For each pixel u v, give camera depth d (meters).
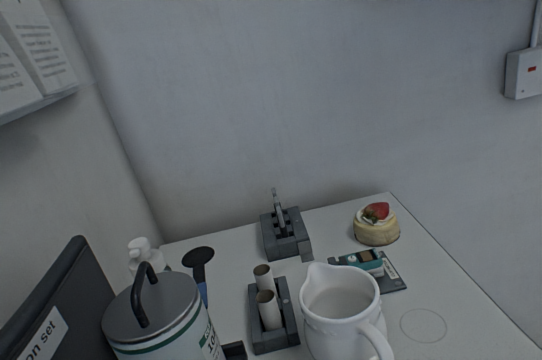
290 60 0.700
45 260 0.412
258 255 0.677
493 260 0.969
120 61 0.665
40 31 0.482
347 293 0.464
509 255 0.968
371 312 0.381
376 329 0.362
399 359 0.438
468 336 0.448
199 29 0.660
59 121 0.513
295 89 0.724
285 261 0.645
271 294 0.494
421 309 0.497
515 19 0.723
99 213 0.561
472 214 0.900
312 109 0.744
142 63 0.671
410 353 0.442
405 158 0.816
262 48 0.686
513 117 0.807
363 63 0.720
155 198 0.781
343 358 0.391
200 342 0.355
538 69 0.729
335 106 0.748
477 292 0.505
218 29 0.663
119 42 0.653
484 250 0.952
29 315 0.284
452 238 0.923
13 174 0.396
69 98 0.558
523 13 0.720
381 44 0.709
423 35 0.712
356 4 0.675
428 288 0.527
